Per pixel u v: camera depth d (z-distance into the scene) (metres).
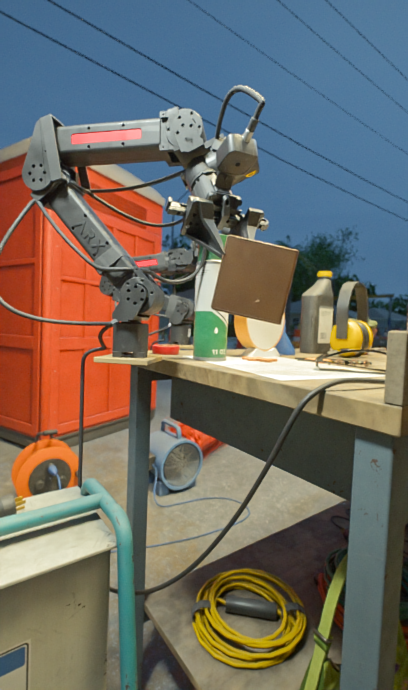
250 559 1.025
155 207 3.151
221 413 0.697
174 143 0.545
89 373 2.608
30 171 0.574
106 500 0.501
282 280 0.467
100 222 0.597
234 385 0.508
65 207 0.584
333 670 0.565
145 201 3.031
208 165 0.538
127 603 0.444
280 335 0.854
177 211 0.492
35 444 1.683
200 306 0.660
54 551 0.437
